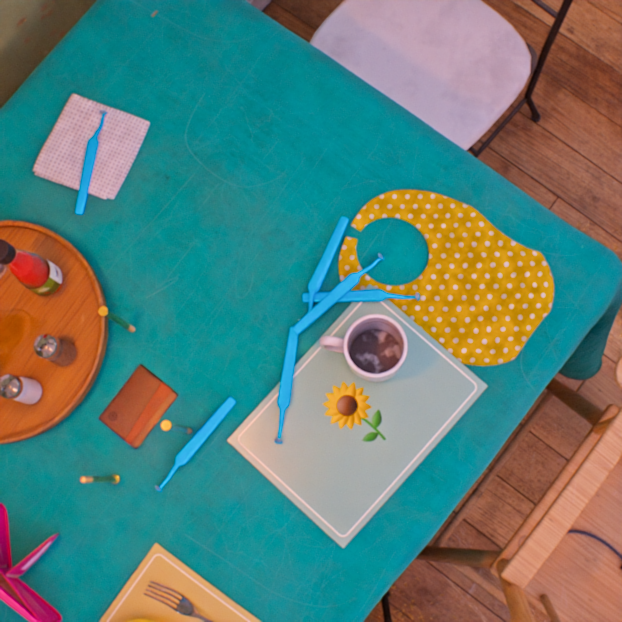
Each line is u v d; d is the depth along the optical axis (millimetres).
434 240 1197
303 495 1138
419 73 1565
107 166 1249
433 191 1214
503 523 1834
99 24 1298
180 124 1263
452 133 1539
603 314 1260
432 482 1126
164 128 1264
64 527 1155
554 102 2021
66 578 1140
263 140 1248
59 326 1184
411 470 1133
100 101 1281
